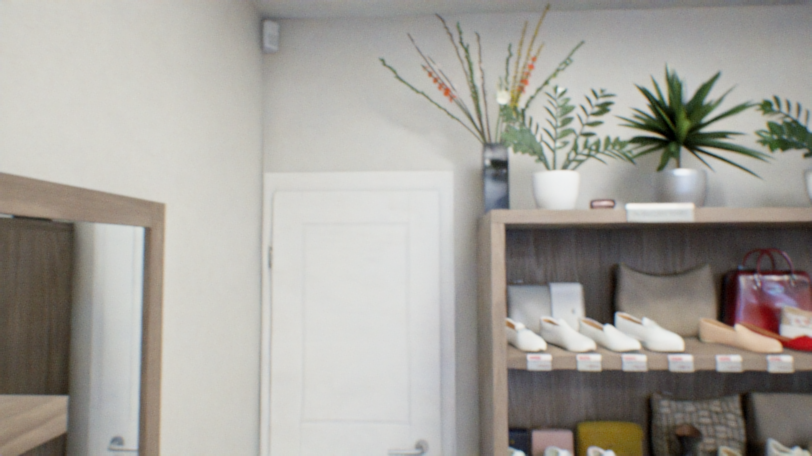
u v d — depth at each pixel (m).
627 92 1.983
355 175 2.003
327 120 2.034
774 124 1.614
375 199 1.978
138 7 1.163
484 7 1.980
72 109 0.943
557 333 1.627
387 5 1.961
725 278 1.837
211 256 1.545
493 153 1.789
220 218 1.614
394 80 2.031
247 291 1.851
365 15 2.042
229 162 1.691
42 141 0.869
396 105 2.024
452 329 1.949
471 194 1.989
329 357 1.950
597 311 1.909
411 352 1.936
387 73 2.034
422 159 2.006
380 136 2.020
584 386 1.895
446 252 1.968
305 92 2.046
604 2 1.945
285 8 1.981
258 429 1.959
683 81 1.674
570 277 1.922
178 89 1.347
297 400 1.946
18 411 0.518
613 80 1.988
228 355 1.671
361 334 1.950
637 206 1.498
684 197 1.589
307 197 1.991
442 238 1.972
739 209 1.488
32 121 0.848
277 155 2.036
